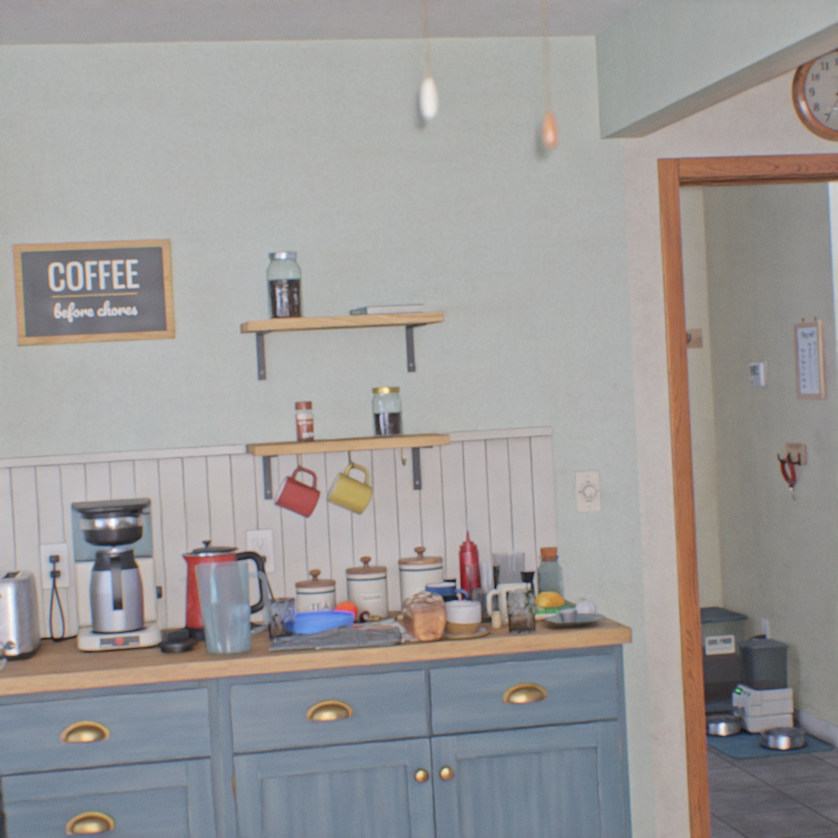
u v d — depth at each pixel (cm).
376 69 464.2
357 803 407.6
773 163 484.1
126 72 451.9
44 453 449.4
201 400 456.8
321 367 462.6
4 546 446.9
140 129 452.7
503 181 471.2
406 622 417.5
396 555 466.2
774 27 354.7
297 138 460.5
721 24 383.3
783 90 486.0
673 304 479.2
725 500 791.0
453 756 411.0
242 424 458.9
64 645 435.0
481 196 470.1
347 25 443.8
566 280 475.0
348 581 452.7
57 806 394.6
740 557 776.6
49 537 449.0
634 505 479.6
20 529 447.6
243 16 426.5
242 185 458.0
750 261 745.4
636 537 479.9
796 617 718.0
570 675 416.1
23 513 447.6
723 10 381.7
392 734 408.2
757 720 712.6
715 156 481.0
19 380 447.9
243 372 458.7
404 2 420.1
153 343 454.2
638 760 480.9
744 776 643.7
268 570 459.2
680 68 410.6
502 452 471.3
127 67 451.9
